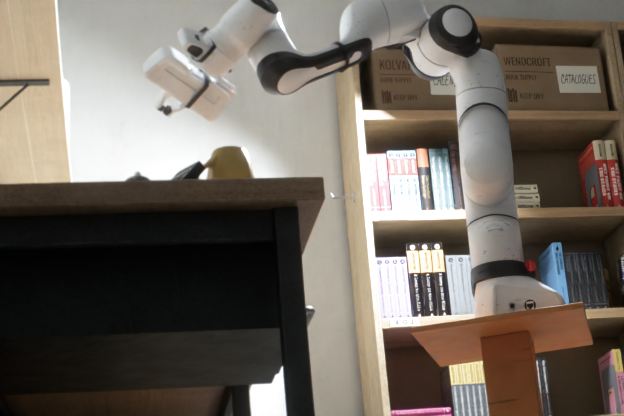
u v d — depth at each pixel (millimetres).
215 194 2008
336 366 4147
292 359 1994
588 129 4452
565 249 4497
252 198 2024
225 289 2087
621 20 4899
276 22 2606
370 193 4044
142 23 4308
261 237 2051
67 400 3199
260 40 2607
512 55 4345
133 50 4267
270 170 4286
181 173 2105
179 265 2075
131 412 3427
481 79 2784
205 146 4242
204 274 2084
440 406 4185
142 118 4204
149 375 2297
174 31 4335
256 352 2230
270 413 4032
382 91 4165
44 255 2009
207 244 2101
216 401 3417
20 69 2807
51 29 2660
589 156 4379
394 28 2752
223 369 2321
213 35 2557
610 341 4439
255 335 2120
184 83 2592
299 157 4332
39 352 2053
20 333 1959
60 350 2057
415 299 3980
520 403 2584
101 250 2042
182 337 2074
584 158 4425
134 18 4304
